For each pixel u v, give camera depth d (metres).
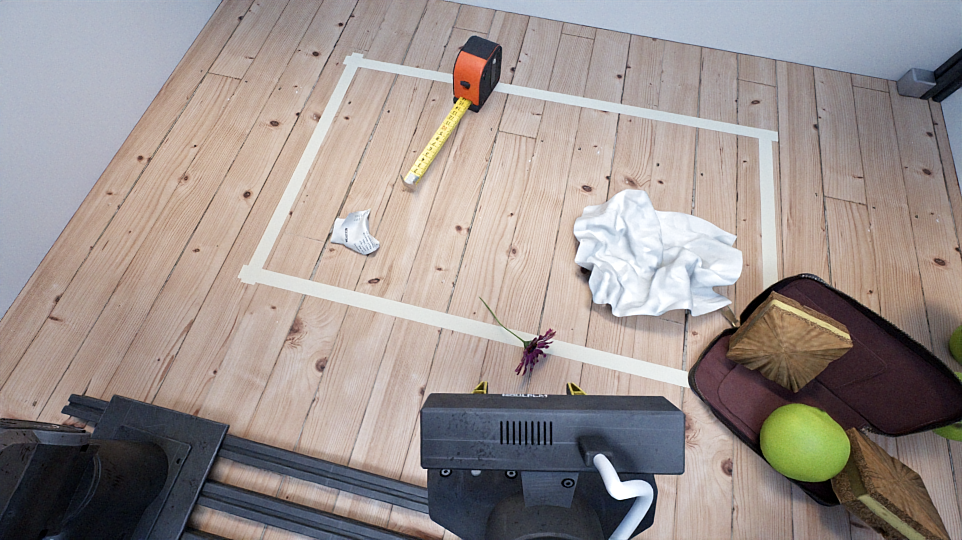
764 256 0.532
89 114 0.533
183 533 0.394
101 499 0.334
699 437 0.451
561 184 0.569
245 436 0.445
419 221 0.545
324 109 0.612
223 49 0.654
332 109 0.612
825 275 0.523
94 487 0.326
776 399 0.458
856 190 0.571
